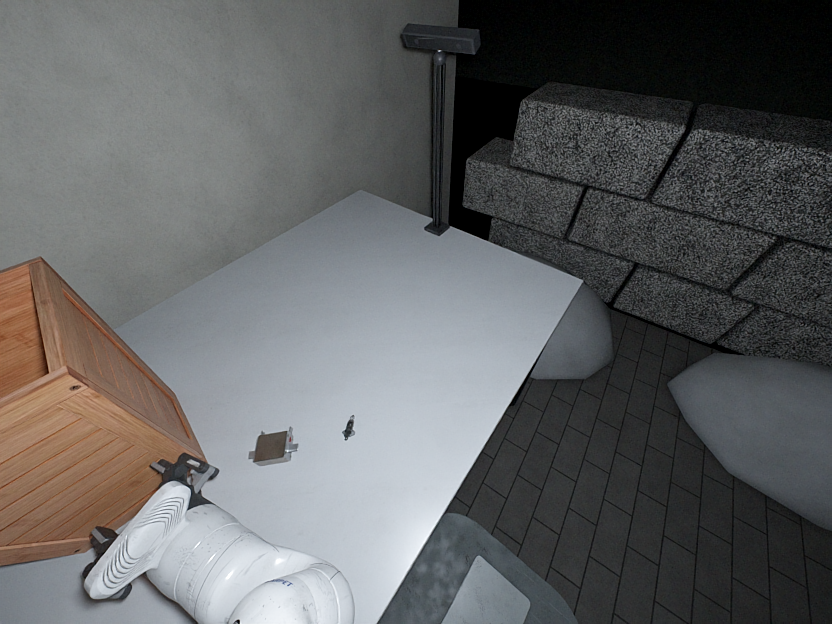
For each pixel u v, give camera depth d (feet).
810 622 2.996
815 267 3.757
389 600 1.339
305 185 3.633
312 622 0.758
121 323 2.672
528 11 6.138
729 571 3.248
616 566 3.285
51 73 1.840
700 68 4.637
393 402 1.932
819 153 3.191
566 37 5.571
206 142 2.635
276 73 2.865
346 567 1.413
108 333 1.496
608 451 4.043
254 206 3.224
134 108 2.191
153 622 1.302
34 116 1.854
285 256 2.888
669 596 3.128
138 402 1.351
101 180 2.204
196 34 2.298
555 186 4.864
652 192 4.571
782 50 4.461
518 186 5.204
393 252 2.909
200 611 0.844
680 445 4.082
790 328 4.349
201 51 2.362
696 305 4.794
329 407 1.915
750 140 3.408
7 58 1.701
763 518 3.548
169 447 1.422
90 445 1.141
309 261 2.837
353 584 1.374
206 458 1.728
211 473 1.283
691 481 3.803
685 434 4.174
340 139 3.773
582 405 4.458
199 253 2.965
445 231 3.121
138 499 1.510
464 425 1.832
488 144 5.793
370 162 4.365
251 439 1.793
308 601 0.782
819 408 3.366
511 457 4.008
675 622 3.006
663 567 3.276
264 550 0.968
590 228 5.020
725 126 3.623
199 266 3.015
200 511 1.077
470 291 2.561
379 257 2.863
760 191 3.614
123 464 1.308
